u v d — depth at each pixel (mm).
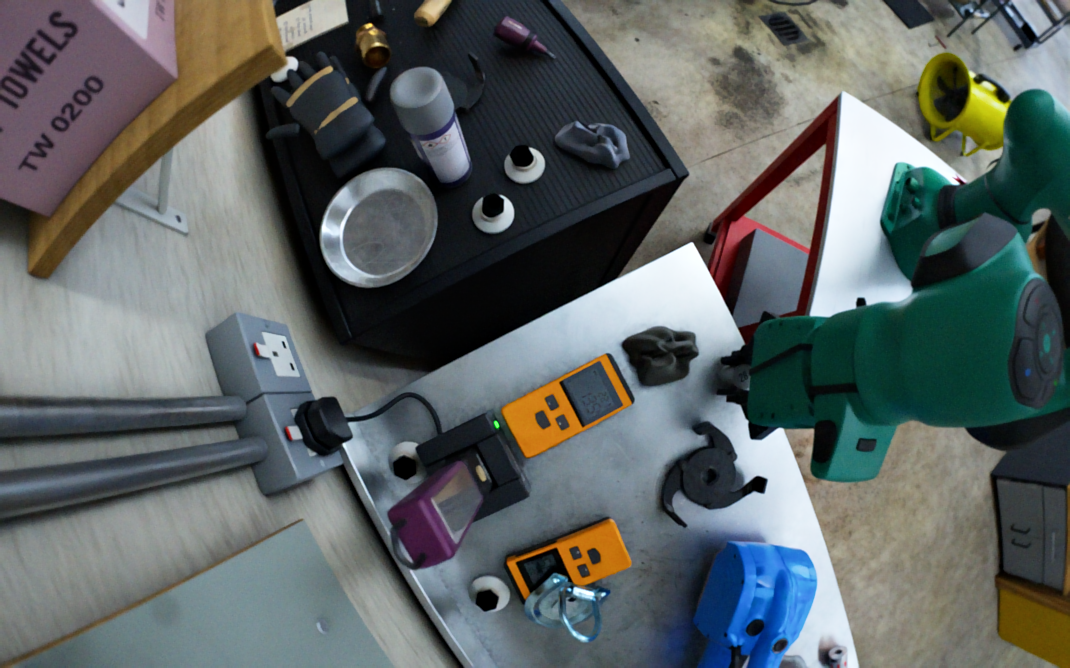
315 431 337
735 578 399
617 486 489
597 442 494
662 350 465
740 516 483
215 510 240
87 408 149
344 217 513
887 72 1479
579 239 597
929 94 1365
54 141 109
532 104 533
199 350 301
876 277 554
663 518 485
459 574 480
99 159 140
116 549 144
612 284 511
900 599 1252
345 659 235
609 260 842
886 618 1246
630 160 524
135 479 164
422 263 514
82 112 112
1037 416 175
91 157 136
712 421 495
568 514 487
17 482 87
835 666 432
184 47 144
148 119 140
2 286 114
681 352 473
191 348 291
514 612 475
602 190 520
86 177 139
